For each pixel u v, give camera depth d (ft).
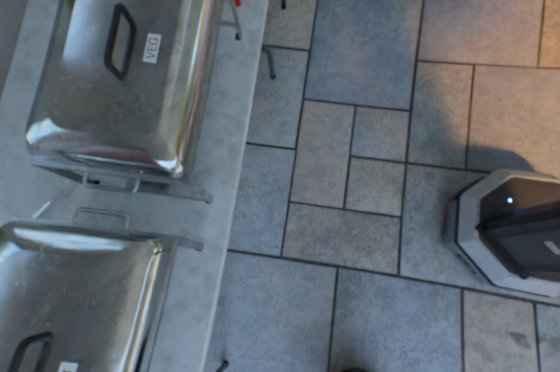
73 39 2.988
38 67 4.219
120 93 2.886
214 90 4.110
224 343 5.881
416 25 6.927
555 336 5.783
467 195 5.547
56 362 2.501
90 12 3.033
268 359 5.811
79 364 2.492
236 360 5.825
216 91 4.107
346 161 6.436
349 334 5.847
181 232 3.788
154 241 2.757
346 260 6.080
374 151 6.458
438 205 6.222
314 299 5.970
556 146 6.366
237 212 6.311
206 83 3.177
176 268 3.714
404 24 6.942
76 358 2.500
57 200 3.902
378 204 6.260
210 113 4.054
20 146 4.035
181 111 2.885
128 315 2.566
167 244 2.866
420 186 6.298
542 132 6.423
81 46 2.975
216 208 3.828
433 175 6.331
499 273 5.247
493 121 6.494
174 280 3.690
